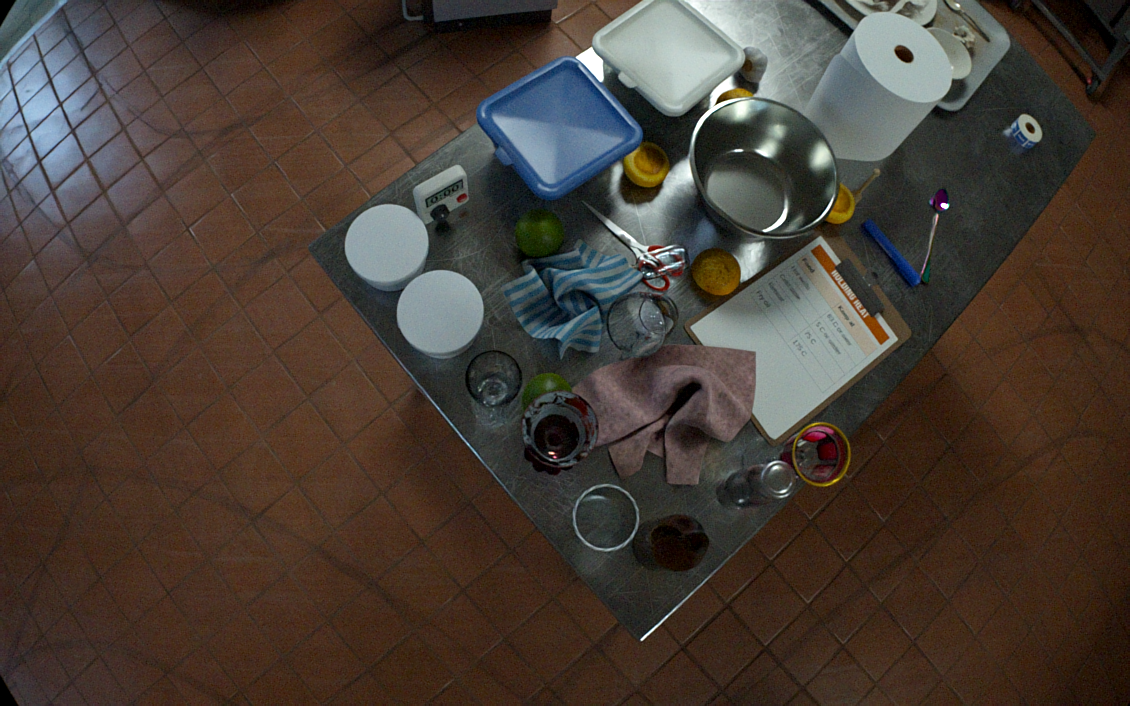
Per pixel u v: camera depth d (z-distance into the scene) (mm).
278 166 2094
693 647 1862
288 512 1857
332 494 1880
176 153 2077
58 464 1814
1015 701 1877
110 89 2118
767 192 1189
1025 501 2040
